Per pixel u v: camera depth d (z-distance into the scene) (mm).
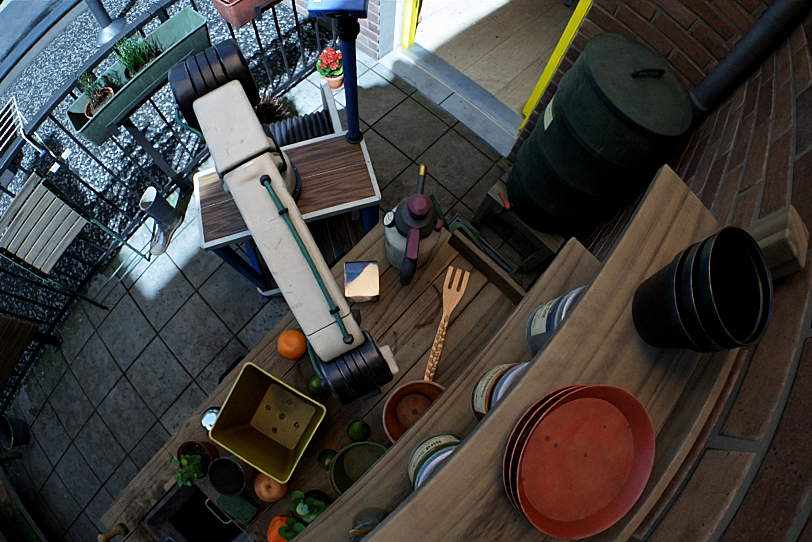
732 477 196
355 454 884
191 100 435
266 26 2292
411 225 787
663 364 315
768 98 522
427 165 2058
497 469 288
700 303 225
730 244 241
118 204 1931
